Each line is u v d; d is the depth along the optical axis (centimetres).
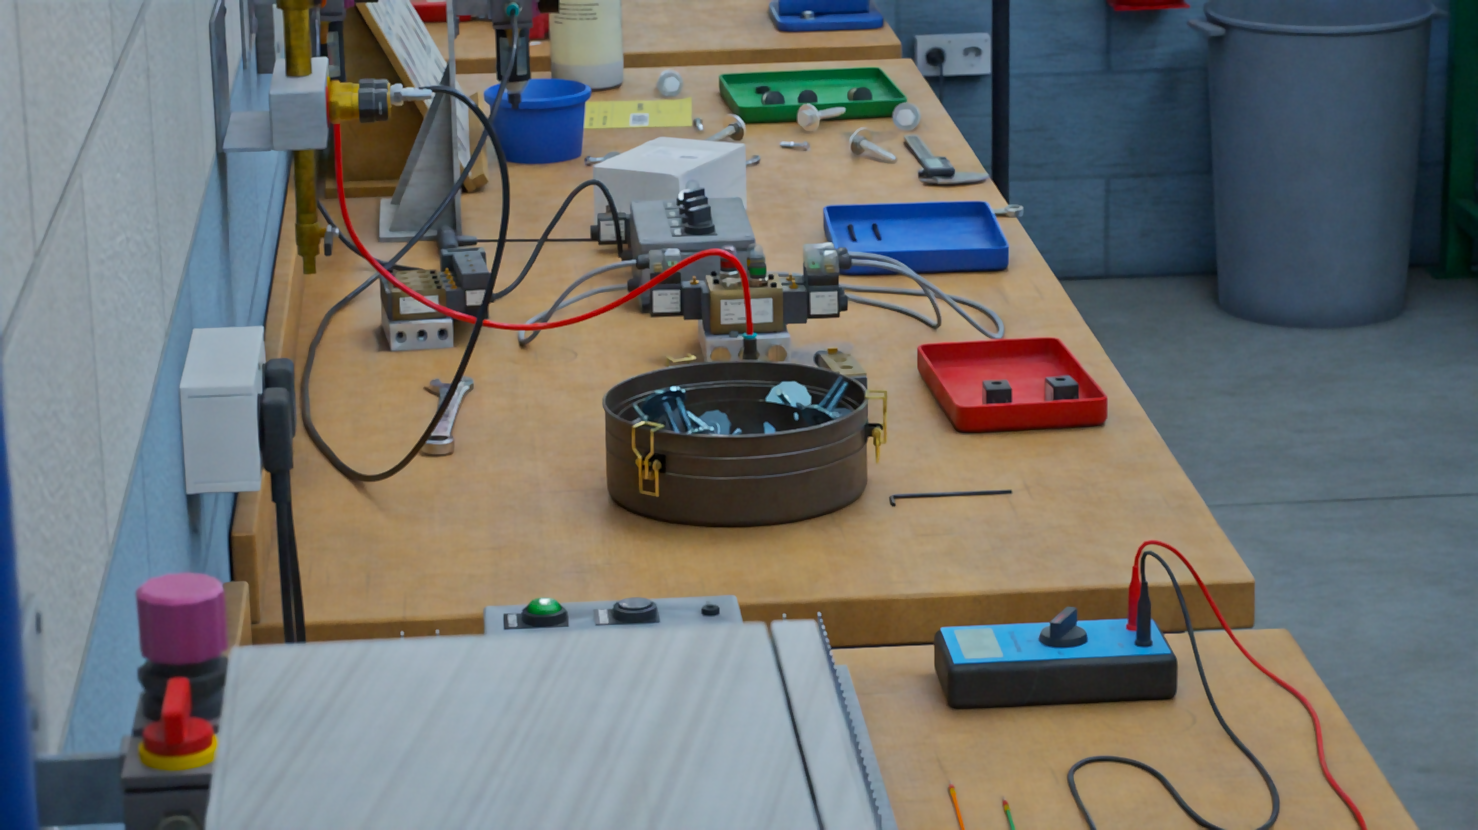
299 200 273.4
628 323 339.3
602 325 338.8
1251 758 233.8
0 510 85.4
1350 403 615.2
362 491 291.9
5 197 142.7
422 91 273.9
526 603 265.5
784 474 280.4
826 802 108.4
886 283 351.5
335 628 263.0
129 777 134.5
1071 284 694.4
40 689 144.0
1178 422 606.7
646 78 449.2
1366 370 634.2
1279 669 249.6
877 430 287.2
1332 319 660.2
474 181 391.1
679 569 272.1
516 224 377.6
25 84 150.8
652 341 333.2
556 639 122.3
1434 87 693.0
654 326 338.1
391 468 288.2
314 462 299.6
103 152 182.3
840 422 282.6
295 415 234.3
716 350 322.5
